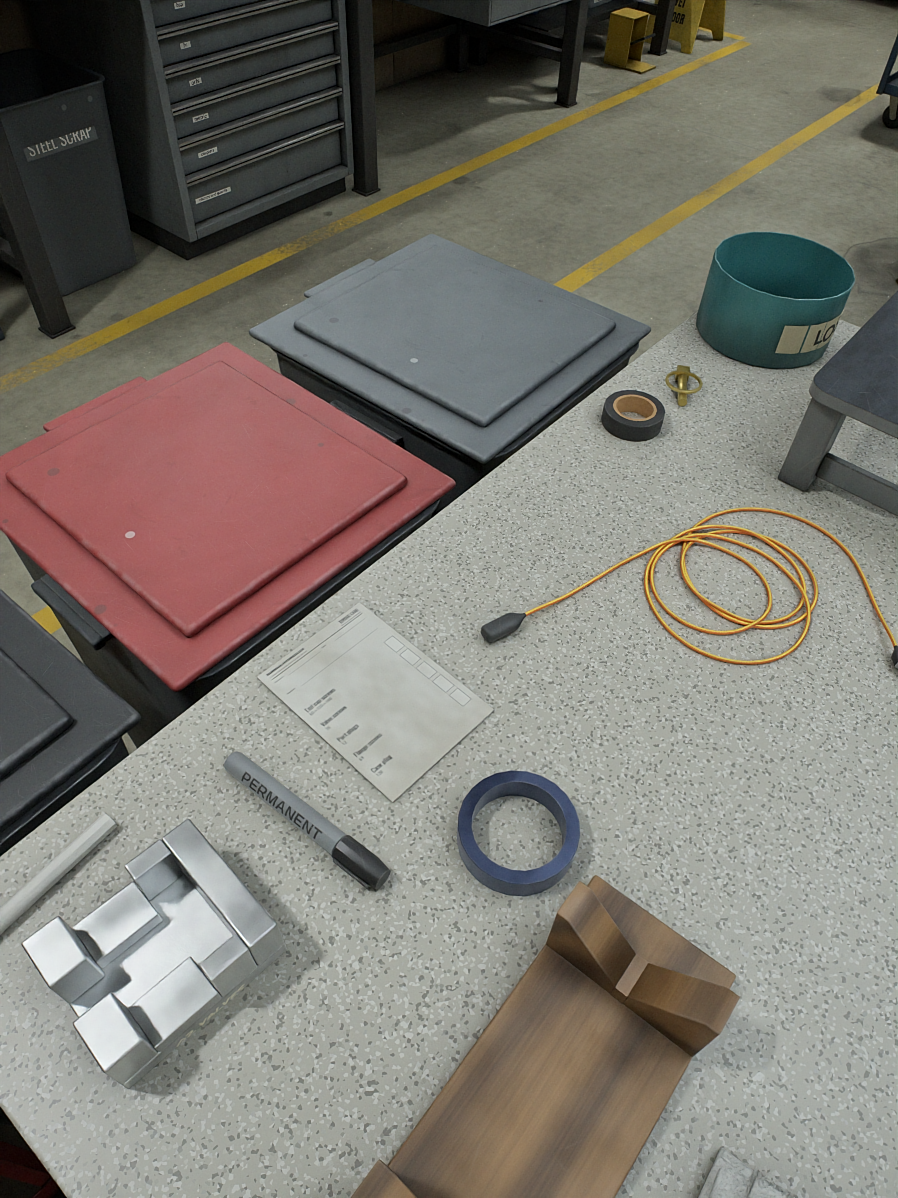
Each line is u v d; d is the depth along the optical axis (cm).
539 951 50.2
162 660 74.9
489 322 111.2
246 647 77.9
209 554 81.9
